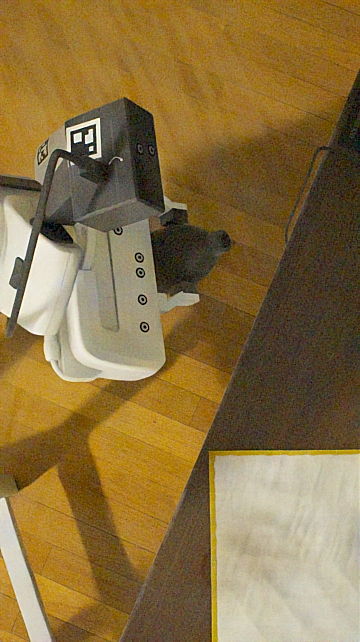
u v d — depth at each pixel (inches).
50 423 62.60
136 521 61.58
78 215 20.61
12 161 65.50
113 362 24.99
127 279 26.01
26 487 61.92
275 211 64.94
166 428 62.55
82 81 66.45
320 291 34.43
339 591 32.64
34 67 66.63
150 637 32.47
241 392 33.85
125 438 62.44
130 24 67.15
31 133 65.83
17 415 62.68
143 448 62.34
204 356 63.34
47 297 22.33
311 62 66.71
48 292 22.28
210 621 32.56
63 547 61.30
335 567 32.77
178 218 28.28
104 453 62.28
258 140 65.76
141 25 67.14
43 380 63.06
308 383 33.90
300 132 65.86
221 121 65.96
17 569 55.84
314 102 66.22
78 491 61.88
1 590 60.84
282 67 66.64
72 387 62.98
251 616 32.51
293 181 65.28
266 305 34.35
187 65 66.64
